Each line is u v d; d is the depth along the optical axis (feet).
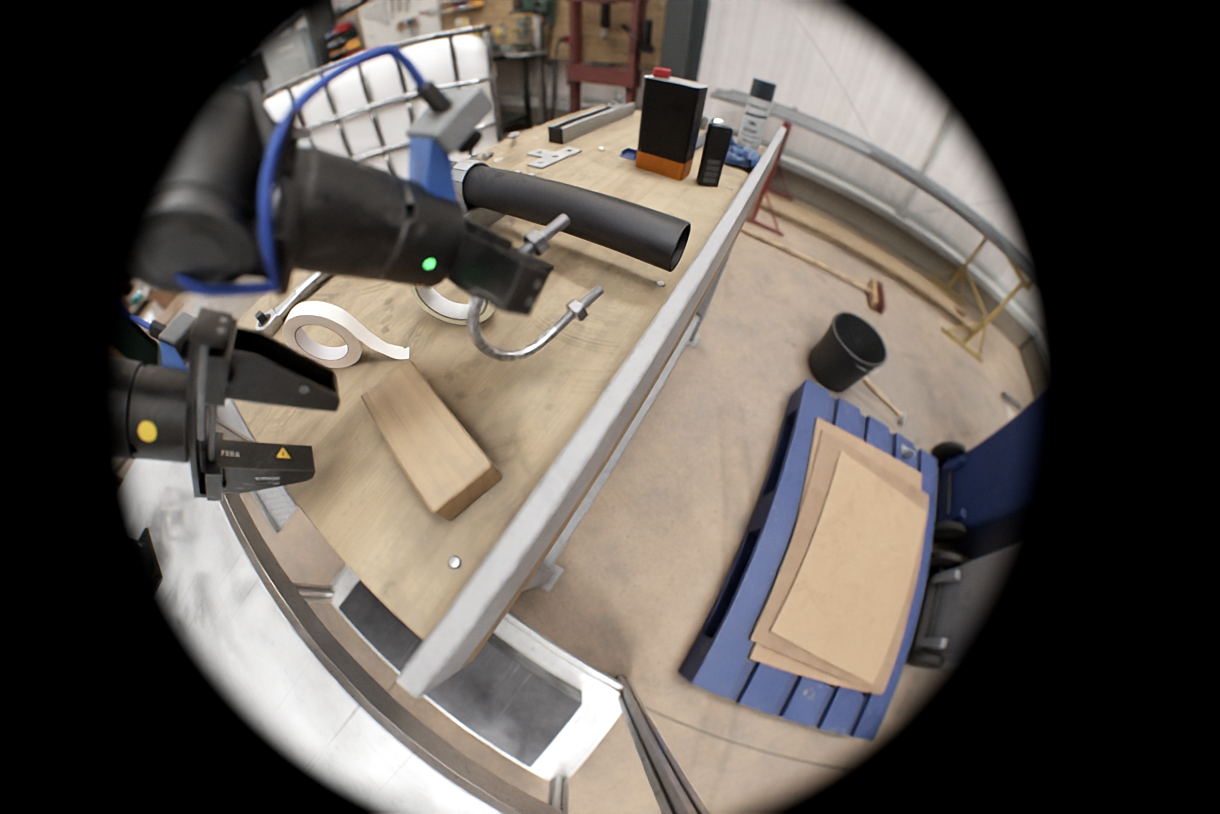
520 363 1.136
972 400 4.368
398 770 0.448
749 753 2.086
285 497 3.518
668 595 3.132
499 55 7.180
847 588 2.553
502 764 2.127
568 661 2.451
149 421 0.302
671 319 0.896
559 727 1.879
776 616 2.519
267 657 0.551
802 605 2.528
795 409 3.939
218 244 0.238
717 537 3.442
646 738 1.358
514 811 0.435
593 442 0.708
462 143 0.451
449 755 0.561
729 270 5.866
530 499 0.644
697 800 0.730
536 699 2.006
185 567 0.628
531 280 0.511
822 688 2.087
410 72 0.334
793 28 4.600
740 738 2.207
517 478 0.928
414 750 0.501
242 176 0.232
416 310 1.277
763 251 6.287
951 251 5.848
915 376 4.652
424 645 0.487
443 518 0.861
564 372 1.118
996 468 2.377
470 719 1.877
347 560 0.777
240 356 0.406
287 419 1.006
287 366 0.543
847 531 2.876
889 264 6.325
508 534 0.606
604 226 1.131
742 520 3.532
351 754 0.448
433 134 0.408
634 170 1.986
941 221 5.745
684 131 1.632
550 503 0.639
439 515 0.782
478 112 0.429
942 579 2.474
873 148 4.836
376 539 0.817
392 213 0.416
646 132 1.765
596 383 1.096
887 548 2.709
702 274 1.006
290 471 0.635
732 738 2.220
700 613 3.013
